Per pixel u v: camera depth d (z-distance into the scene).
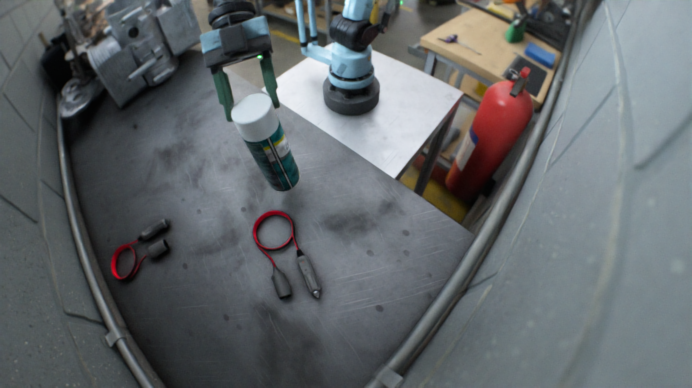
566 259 0.157
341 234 0.502
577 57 0.617
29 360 0.102
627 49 0.202
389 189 0.553
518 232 0.336
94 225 0.477
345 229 0.507
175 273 0.444
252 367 0.372
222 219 0.508
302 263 0.454
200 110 0.667
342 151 0.599
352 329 0.416
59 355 0.161
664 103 0.102
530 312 0.158
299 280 0.456
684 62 0.080
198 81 0.736
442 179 1.759
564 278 0.144
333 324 0.419
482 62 1.017
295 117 0.650
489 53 1.063
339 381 0.370
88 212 0.493
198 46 2.643
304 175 0.565
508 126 0.771
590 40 0.488
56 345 0.167
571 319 0.108
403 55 2.482
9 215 0.195
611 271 0.102
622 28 0.241
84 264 0.352
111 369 0.245
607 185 0.151
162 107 0.680
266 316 0.420
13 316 0.115
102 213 0.496
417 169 1.794
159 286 0.427
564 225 0.196
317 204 0.532
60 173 0.476
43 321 0.170
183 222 0.500
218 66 0.331
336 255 0.481
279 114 0.655
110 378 0.226
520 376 0.113
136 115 0.667
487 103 0.788
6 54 0.265
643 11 0.165
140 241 0.470
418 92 0.789
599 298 0.098
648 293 0.063
